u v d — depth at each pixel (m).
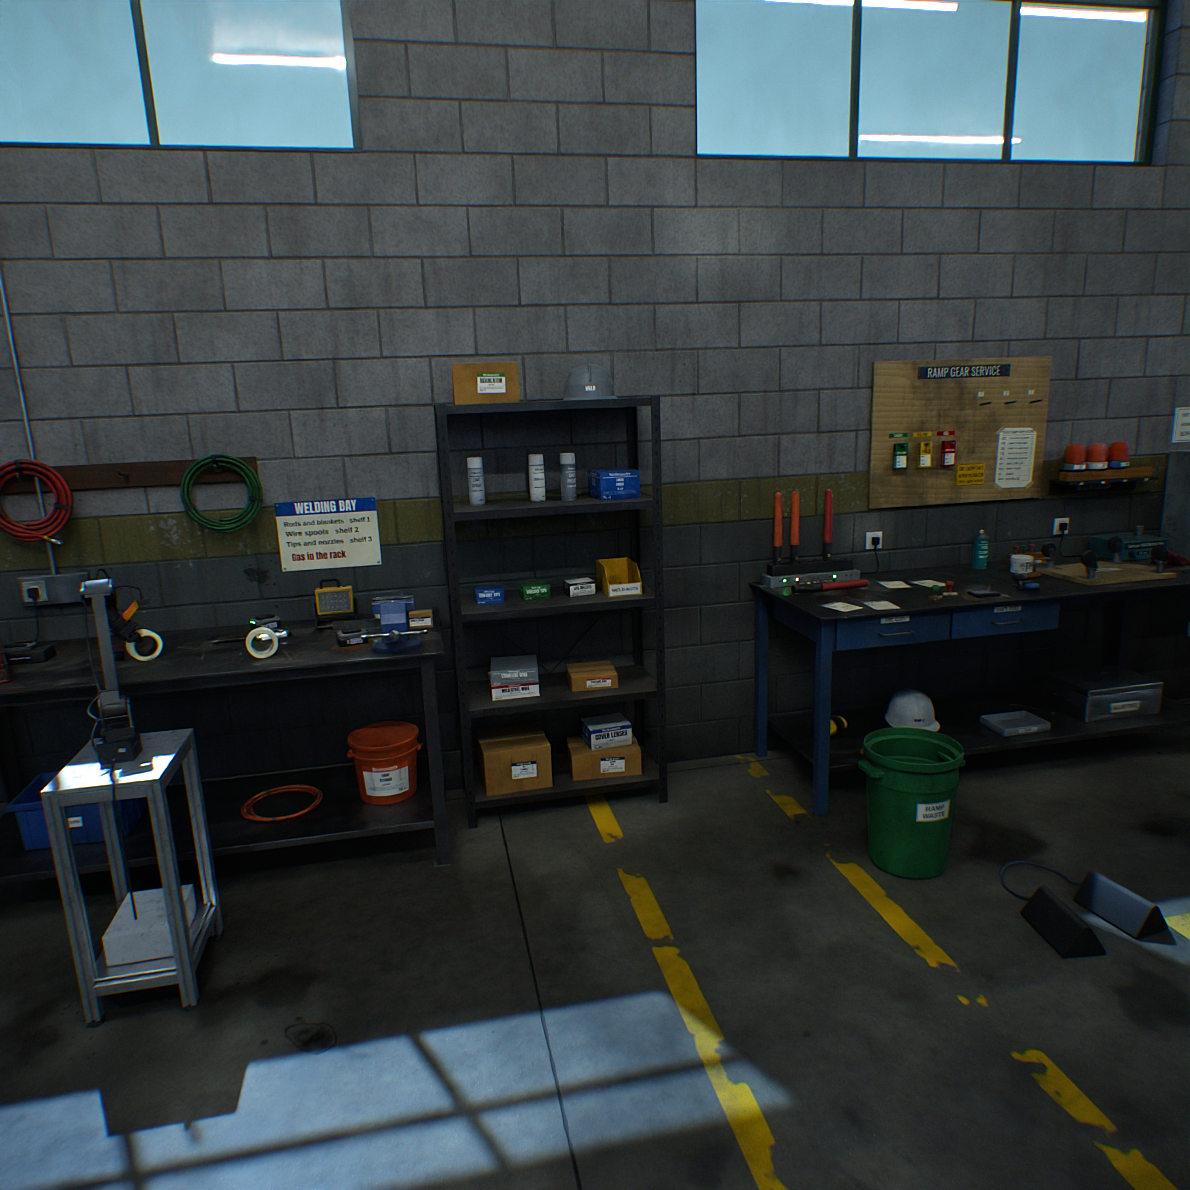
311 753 3.837
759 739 4.221
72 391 3.334
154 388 3.391
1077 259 4.086
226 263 3.348
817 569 3.997
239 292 3.380
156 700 3.649
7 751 3.547
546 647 3.957
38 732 3.579
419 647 3.189
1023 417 4.184
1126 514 4.451
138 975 2.546
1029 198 3.971
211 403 3.445
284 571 3.638
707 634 4.109
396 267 3.477
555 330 3.660
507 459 3.736
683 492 3.932
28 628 3.484
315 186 3.358
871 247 3.867
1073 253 4.079
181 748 2.648
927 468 4.136
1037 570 4.039
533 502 3.583
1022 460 4.233
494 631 3.889
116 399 3.372
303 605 3.690
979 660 4.458
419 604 3.793
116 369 3.349
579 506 3.441
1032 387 4.159
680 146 3.603
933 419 4.087
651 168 3.598
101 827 3.226
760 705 4.181
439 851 3.328
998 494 4.247
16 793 3.590
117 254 3.265
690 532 3.981
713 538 4.010
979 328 4.058
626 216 3.619
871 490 4.100
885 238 3.871
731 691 4.201
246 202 3.317
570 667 3.839
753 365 3.871
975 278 4.001
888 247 3.883
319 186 3.358
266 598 3.654
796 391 3.943
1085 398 4.256
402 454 3.643
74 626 3.519
